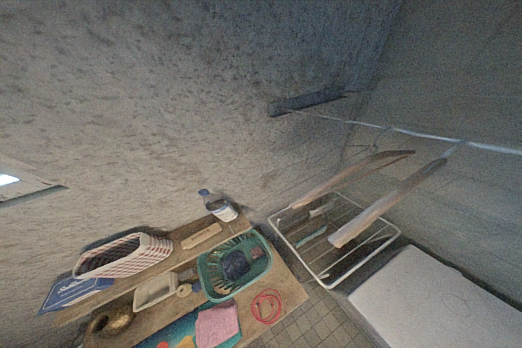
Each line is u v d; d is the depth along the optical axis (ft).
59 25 0.683
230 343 2.027
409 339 1.789
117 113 0.996
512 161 1.417
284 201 3.420
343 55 1.491
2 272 1.375
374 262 3.048
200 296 2.597
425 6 1.296
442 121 1.641
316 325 3.596
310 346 3.344
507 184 1.531
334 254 4.837
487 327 1.782
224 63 1.086
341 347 3.272
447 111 1.567
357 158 2.904
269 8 0.985
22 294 1.667
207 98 1.182
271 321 2.198
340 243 0.737
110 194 1.349
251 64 1.167
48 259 1.508
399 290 2.161
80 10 0.682
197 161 1.546
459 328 1.805
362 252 4.771
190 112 1.191
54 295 1.480
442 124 1.655
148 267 1.710
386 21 1.449
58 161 1.019
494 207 1.718
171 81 1.009
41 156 0.961
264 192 2.693
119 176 1.274
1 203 1.121
